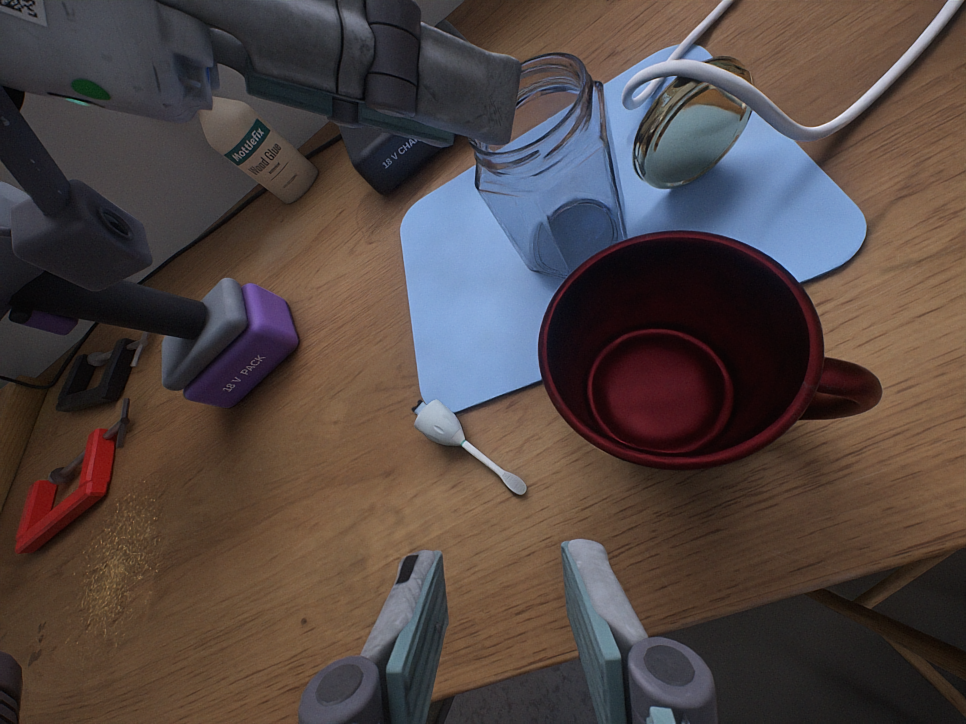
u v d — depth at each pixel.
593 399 0.207
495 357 0.251
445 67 0.112
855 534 0.149
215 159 0.517
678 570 0.170
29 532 0.443
